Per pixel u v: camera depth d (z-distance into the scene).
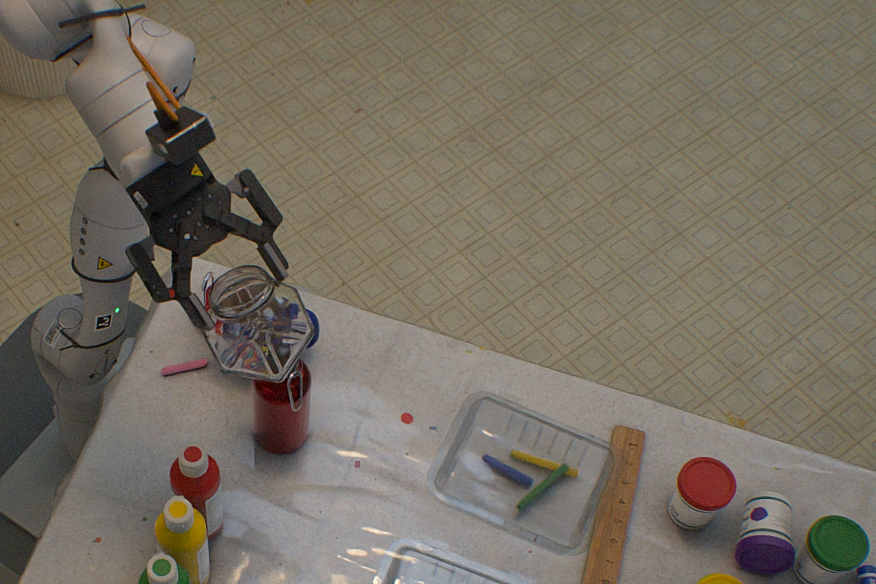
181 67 1.486
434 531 1.532
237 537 1.529
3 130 2.746
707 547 1.522
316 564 1.513
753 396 2.449
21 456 2.047
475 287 2.562
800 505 1.546
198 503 1.435
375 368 1.633
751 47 2.846
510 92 2.789
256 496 1.553
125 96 1.200
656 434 1.589
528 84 2.799
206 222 1.251
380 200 2.660
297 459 1.575
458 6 2.903
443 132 2.740
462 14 2.892
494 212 2.645
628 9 2.898
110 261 1.658
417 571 1.509
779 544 1.456
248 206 2.654
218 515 1.491
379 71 2.817
